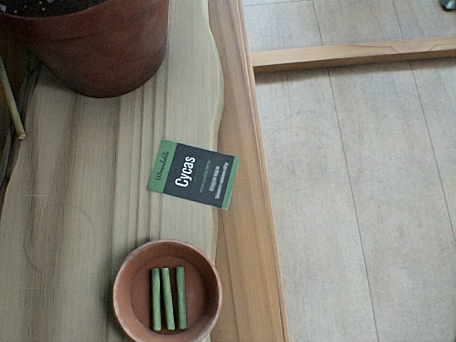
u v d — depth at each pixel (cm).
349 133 119.3
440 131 117.8
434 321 104.0
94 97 42.6
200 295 36.4
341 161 117.2
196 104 41.9
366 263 109.2
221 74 44.3
